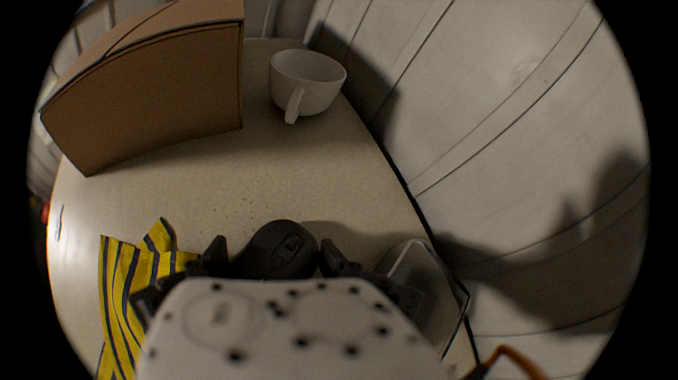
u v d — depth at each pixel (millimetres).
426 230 250
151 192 123
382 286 95
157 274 89
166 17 70
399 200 236
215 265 89
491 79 122
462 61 141
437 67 172
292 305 55
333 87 198
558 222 83
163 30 56
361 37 258
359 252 182
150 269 89
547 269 88
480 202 169
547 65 59
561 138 72
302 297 62
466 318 188
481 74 129
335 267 113
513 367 80
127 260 77
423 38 166
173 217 126
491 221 158
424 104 207
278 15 333
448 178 204
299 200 187
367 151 259
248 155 189
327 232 181
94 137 60
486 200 162
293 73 249
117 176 104
